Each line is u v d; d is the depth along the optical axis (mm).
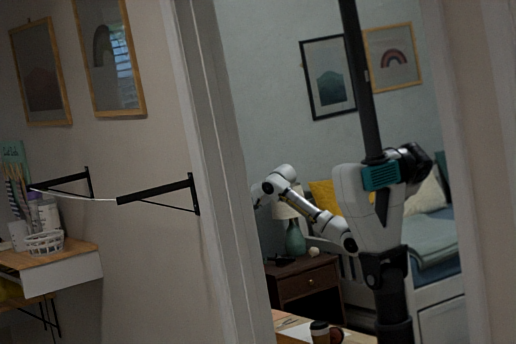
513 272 1916
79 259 3982
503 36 1763
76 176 3881
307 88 6170
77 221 4146
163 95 3143
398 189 3126
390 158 3103
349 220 3111
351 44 2996
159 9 3018
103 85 3531
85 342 4444
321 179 6267
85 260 3992
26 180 4580
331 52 6215
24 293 3918
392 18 6384
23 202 4668
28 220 4761
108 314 4087
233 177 3031
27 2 4048
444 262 5450
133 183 3528
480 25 1826
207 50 2965
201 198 3049
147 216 3490
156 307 3618
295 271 5669
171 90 3085
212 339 3262
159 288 3551
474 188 1965
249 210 3074
